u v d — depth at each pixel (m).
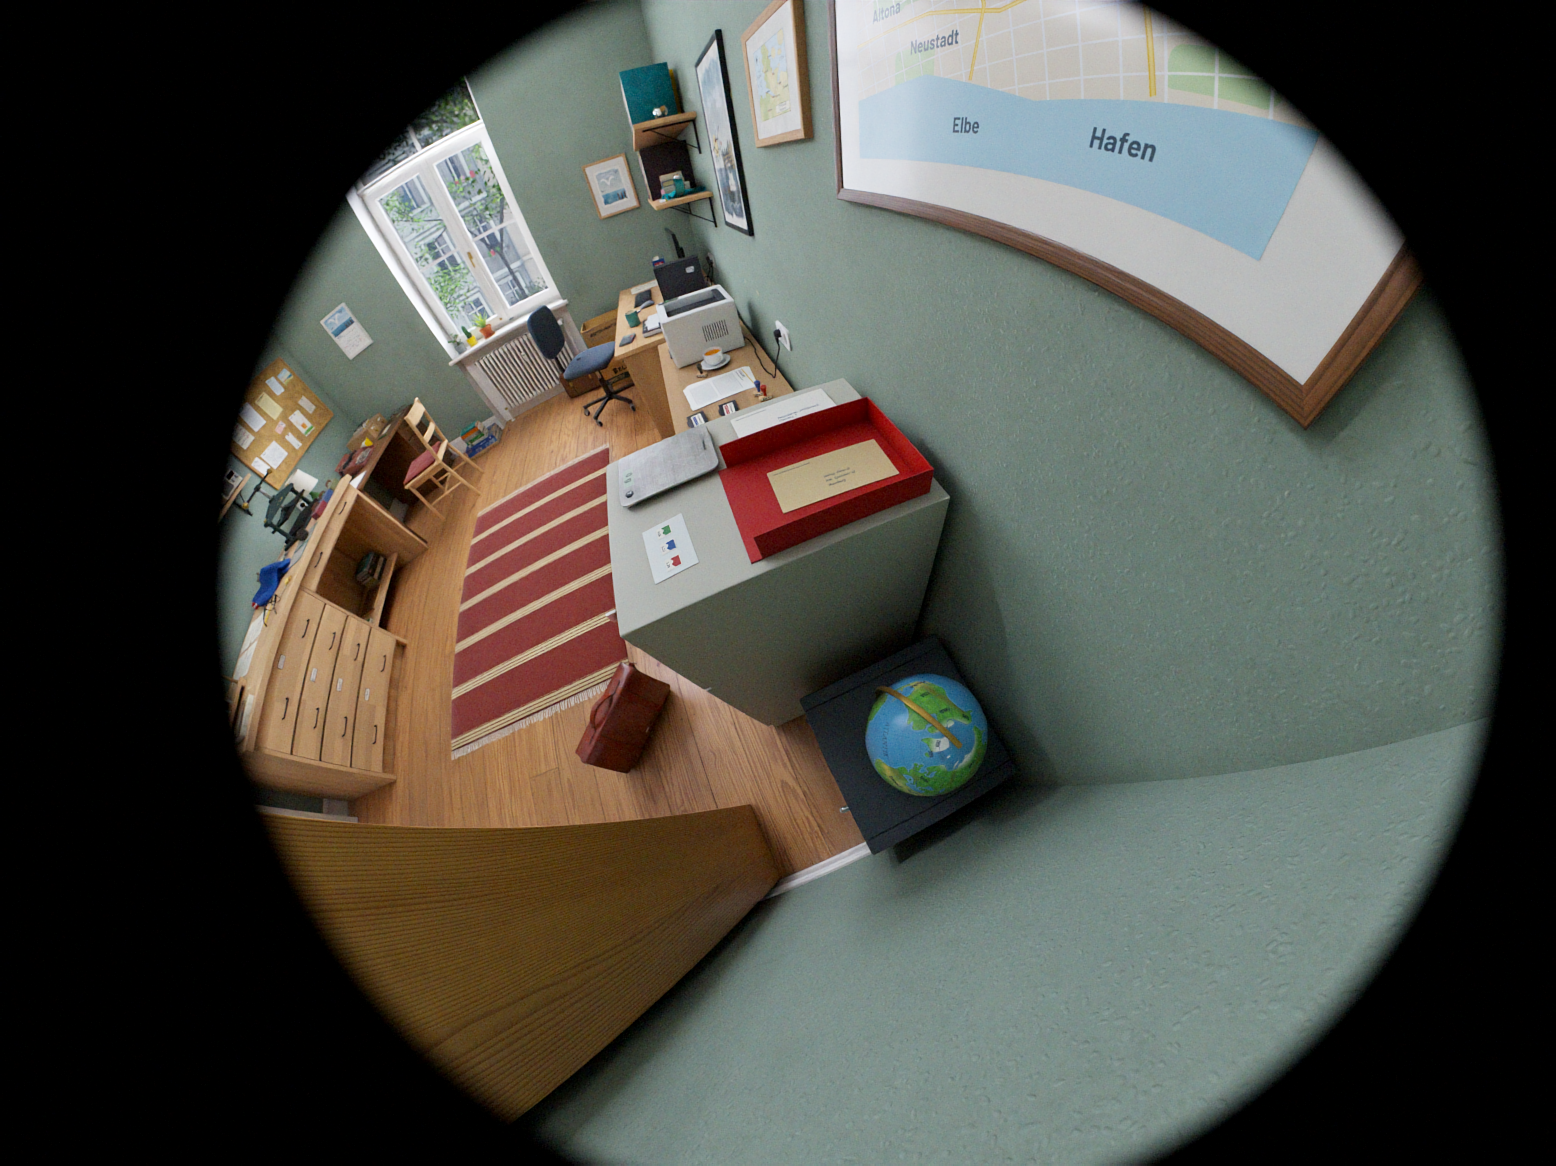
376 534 1.638
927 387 0.606
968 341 0.458
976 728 0.626
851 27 0.226
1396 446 0.104
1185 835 0.268
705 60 0.574
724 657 0.753
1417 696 0.114
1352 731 0.166
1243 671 0.268
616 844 0.504
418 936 0.143
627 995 0.315
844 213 0.538
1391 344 0.084
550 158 1.349
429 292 1.584
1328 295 0.101
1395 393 0.094
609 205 1.848
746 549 0.603
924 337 0.542
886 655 1.297
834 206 0.551
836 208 0.549
